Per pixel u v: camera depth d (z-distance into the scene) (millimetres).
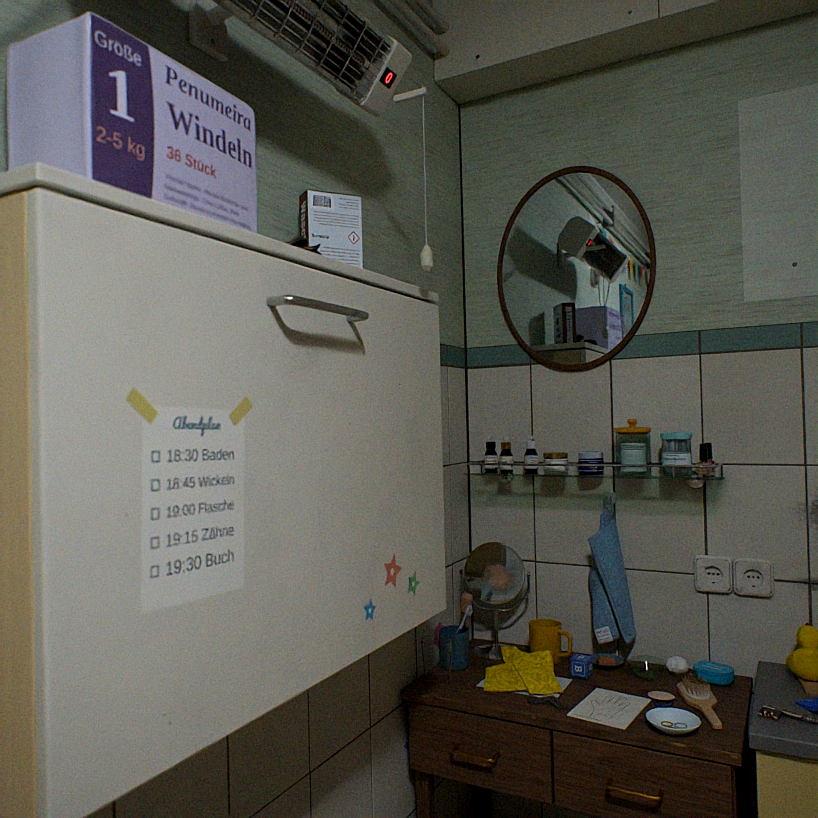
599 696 1445
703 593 1594
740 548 1556
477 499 1863
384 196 1525
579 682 1533
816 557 1486
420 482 1229
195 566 764
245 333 845
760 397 1537
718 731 1282
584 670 1553
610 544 1635
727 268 1570
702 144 1595
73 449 639
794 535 1506
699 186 1598
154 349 723
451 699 1459
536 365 1784
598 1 1559
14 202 631
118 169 718
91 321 659
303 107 1276
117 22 923
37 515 615
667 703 1411
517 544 1809
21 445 626
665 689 1482
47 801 609
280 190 1211
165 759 721
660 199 1639
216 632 789
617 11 1539
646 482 1654
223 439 806
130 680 686
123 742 677
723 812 1209
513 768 1394
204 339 785
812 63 1490
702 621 1595
